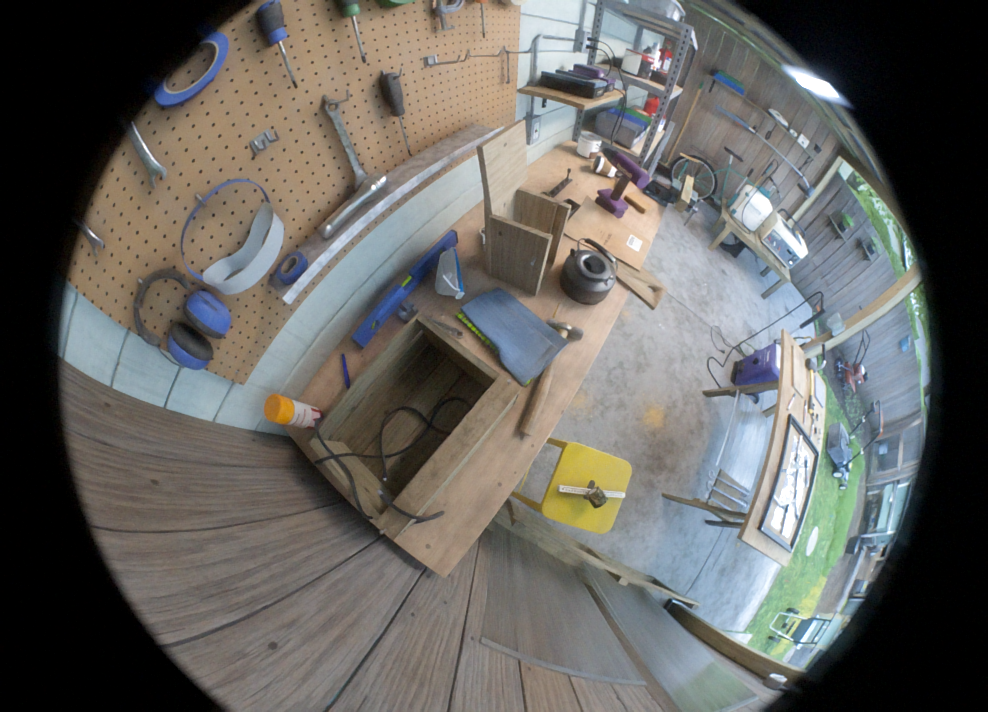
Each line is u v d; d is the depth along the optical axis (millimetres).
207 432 331
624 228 825
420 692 165
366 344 682
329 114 246
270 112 167
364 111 301
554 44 450
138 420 144
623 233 819
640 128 927
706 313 1761
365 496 444
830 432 1280
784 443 669
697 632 667
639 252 787
